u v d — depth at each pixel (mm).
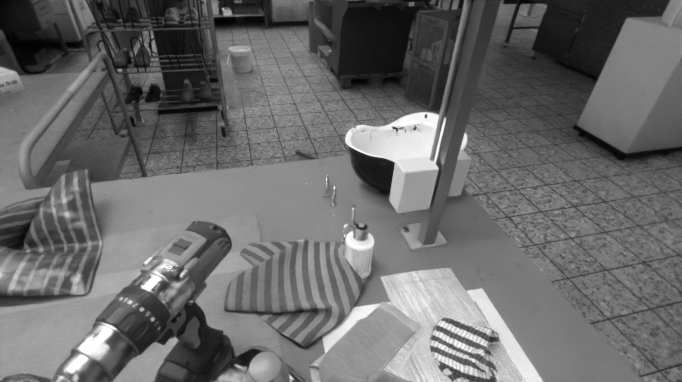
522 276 677
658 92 2542
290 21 6263
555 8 4626
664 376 1487
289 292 627
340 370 508
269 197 850
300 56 4899
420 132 899
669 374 1495
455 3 8659
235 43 5329
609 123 2907
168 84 3284
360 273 650
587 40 4275
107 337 316
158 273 361
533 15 7644
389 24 3648
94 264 654
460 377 514
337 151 2884
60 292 595
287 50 5111
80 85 1224
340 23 3561
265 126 3201
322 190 878
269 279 631
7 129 1144
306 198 851
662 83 2512
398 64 3974
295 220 787
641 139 2758
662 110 2629
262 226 768
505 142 3083
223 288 630
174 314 367
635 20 2630
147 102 2729
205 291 624
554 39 4692
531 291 650
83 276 624
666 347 1592
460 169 633
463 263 699
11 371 506
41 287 590
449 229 777
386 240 745
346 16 3465
